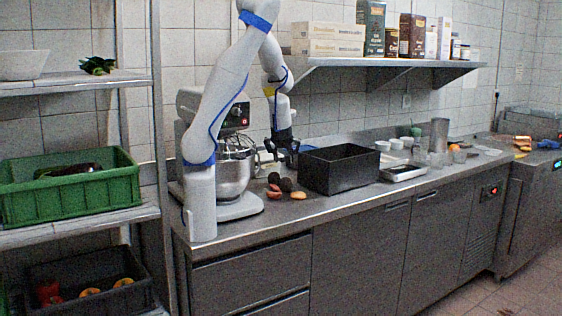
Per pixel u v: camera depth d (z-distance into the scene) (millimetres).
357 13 1770
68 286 1388
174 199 1471
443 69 2487
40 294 1236
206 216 1141
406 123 2505
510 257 2345
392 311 1855
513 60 3209
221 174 1258
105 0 1362
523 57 3316
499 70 3064
